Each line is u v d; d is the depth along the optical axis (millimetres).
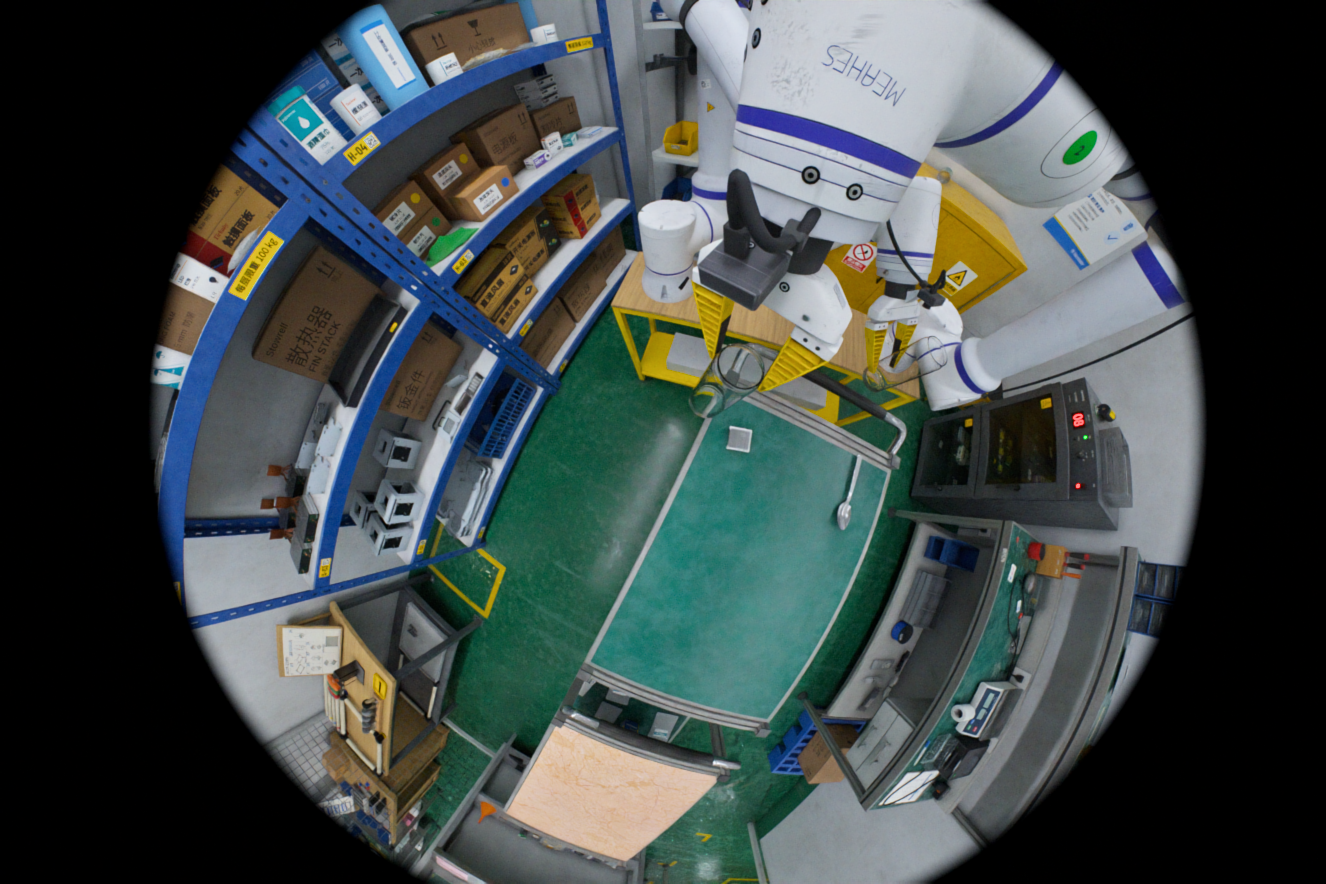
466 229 570
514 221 834
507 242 800
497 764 650
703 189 498
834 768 623
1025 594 447
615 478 1377
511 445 1295
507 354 963
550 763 315
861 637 1124
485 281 723
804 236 90
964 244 546
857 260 935
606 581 1248
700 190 506
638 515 1333
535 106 525
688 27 126
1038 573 447
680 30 408
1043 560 449
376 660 478
